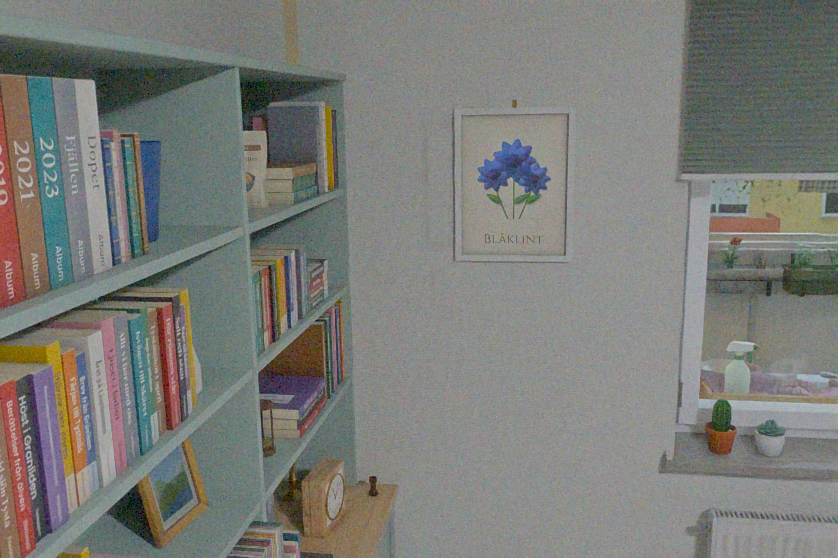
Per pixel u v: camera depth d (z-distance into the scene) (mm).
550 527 2498
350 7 2262
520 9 2192
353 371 2491
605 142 2231
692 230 2395
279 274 1836
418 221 2360
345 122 2332
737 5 2071
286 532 1768
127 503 1679
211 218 1567
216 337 1618
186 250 1315
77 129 1054
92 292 1044
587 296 2329
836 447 2419
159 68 1515
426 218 2354
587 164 2251
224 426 1658
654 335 2322
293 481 2457
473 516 2531
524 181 2283
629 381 2362
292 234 2387
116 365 1137
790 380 2478
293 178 1913
